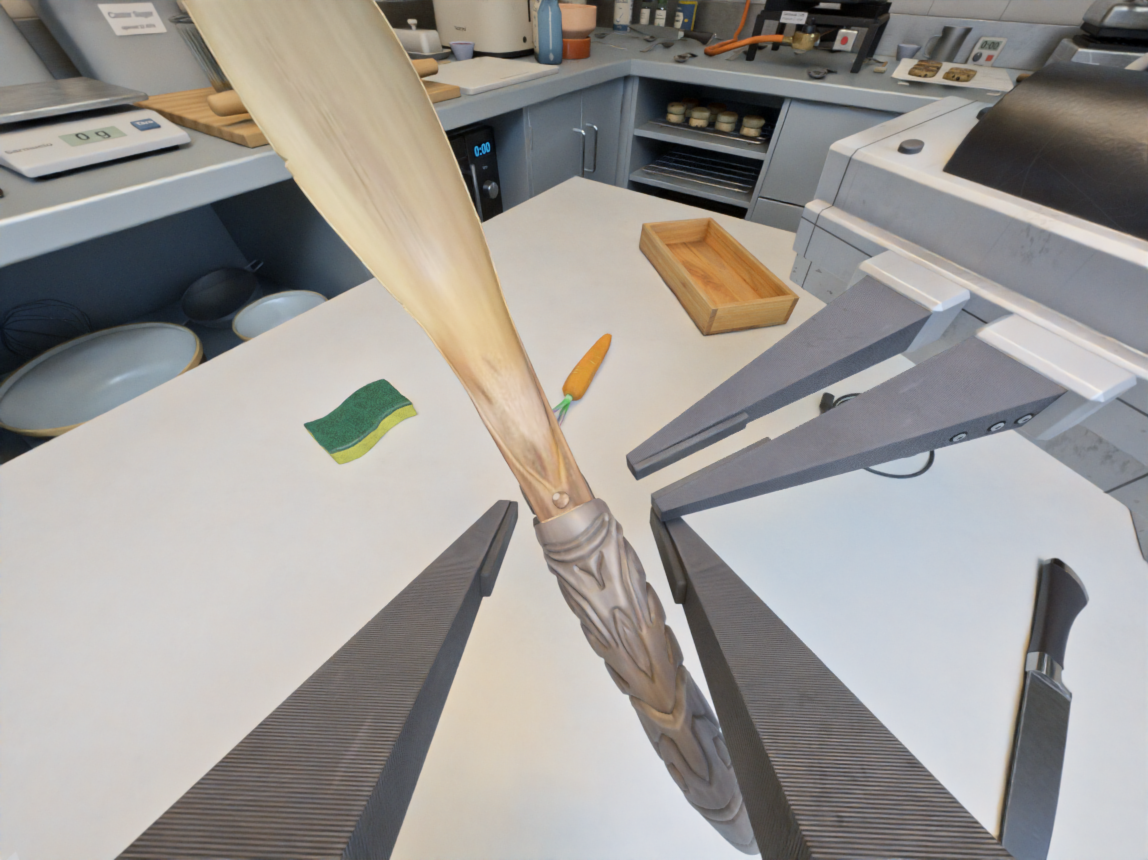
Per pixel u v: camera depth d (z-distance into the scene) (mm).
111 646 330
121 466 444
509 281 717
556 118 1081
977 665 337
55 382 701
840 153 121
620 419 508
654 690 77
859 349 99
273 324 912
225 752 289
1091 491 454
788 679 51
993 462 478
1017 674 333
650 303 682
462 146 968
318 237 816
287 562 379
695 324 646
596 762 290
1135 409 83
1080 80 87
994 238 96
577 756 292
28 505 411
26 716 299
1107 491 97
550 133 1086
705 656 62
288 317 928
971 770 292
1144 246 78
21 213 425
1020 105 92
